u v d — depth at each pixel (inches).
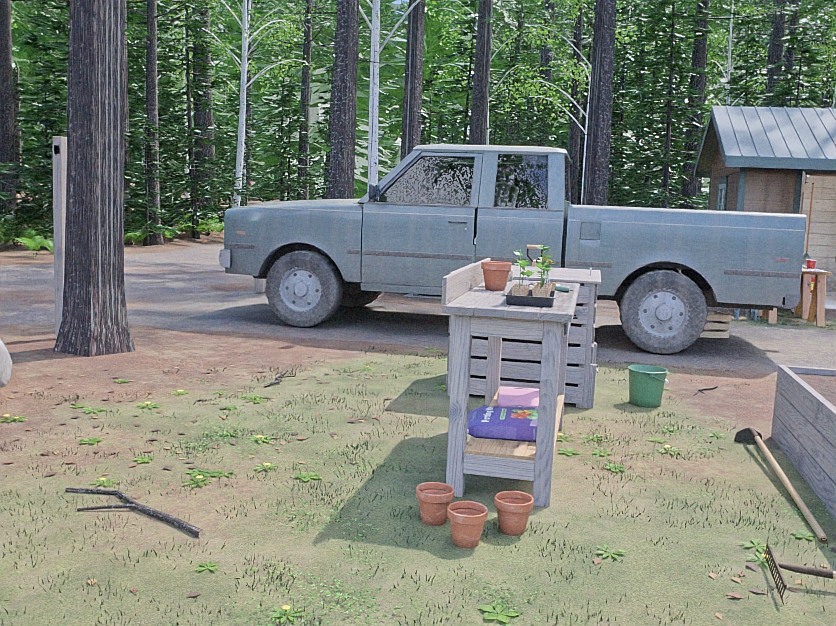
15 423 169.31
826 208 556.29
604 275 283.28
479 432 143.20
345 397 204.46
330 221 304.16
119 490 131.50
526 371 204.40
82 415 177.84
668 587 106.17
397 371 238.64
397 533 121.05
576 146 880.67
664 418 195.00
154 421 175.67
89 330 243.21
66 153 263.21
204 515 124.80
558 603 100.96
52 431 163.20
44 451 151.91
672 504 136.88
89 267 242.23
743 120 487.07
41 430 165.22
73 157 240.86
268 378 222.62
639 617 97.95
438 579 106.48
